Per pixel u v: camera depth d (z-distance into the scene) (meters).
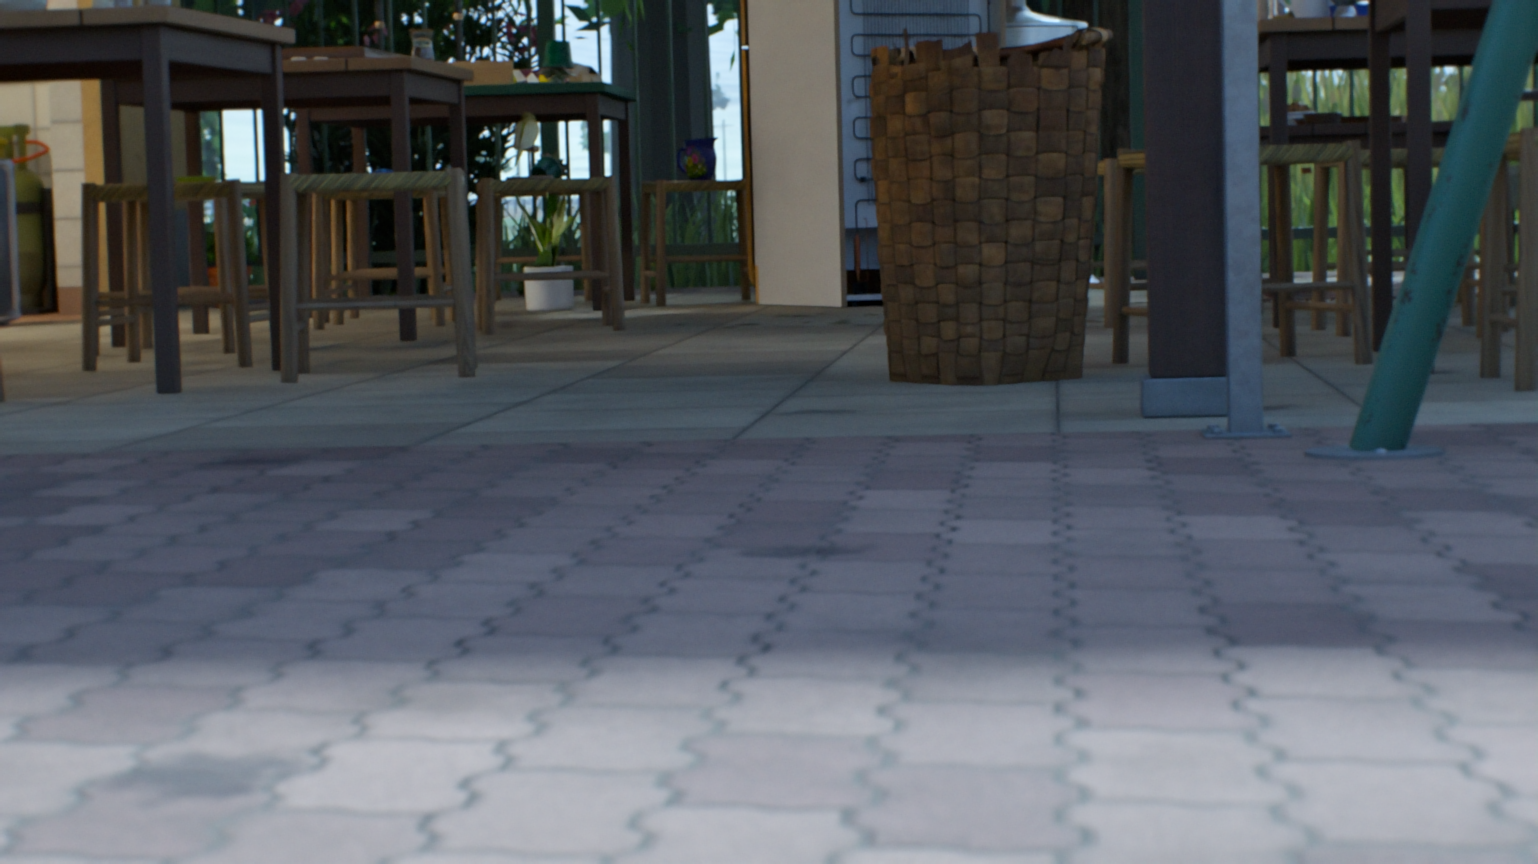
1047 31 9.215
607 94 8.766
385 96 7.587
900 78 4.731
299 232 5.588
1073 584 2.275
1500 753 1.554
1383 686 1.772
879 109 4.794
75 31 5.072
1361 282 4.977
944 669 1.882
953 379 4.732
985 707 1.737
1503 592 2.165
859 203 8.353
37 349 7.026
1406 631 1.989
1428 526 2.597
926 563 2.431
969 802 1.466
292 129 10.510
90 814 1.496
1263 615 2.082
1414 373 3.270
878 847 1.369
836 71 8.249
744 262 9.203
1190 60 3.904
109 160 6.967
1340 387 4.434
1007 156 4.985
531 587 2.347
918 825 1.415
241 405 4.721
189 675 1.942
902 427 3.890
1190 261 3.925
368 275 7.761
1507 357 5.080
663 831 1.417
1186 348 3.934
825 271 8.363
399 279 6.932
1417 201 4.664
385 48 10.939
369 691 1.857
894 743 1.630
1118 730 1.651
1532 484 2.933
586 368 5.533
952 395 4.494
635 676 1.888
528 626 2.127
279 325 5.750
